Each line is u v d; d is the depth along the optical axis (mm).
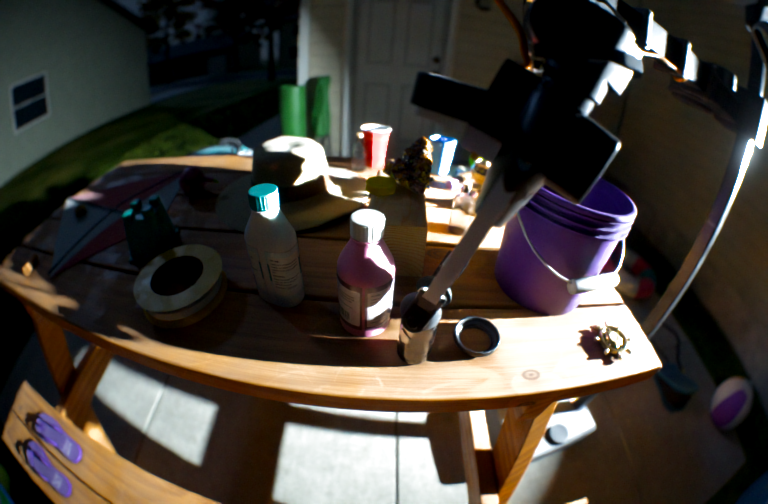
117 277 364
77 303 294
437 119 190
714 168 1347
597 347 346
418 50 2367
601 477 672
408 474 756
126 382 800
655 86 1880
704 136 1406
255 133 3778
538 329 376
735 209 1161
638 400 924
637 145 2278
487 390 298
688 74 220
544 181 175
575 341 357
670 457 642
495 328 360
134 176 712
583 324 384
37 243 377
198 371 276
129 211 376
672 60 211
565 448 803
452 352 342
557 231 329
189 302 317
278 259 331
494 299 423
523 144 162
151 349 279
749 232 1025
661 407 864
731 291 1162
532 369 321
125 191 621
